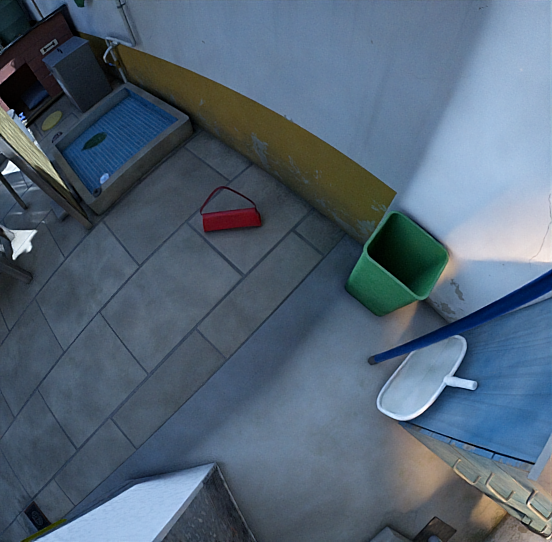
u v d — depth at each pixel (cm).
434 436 70.9
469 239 76.4
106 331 125.4
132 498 73.8
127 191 148.5
